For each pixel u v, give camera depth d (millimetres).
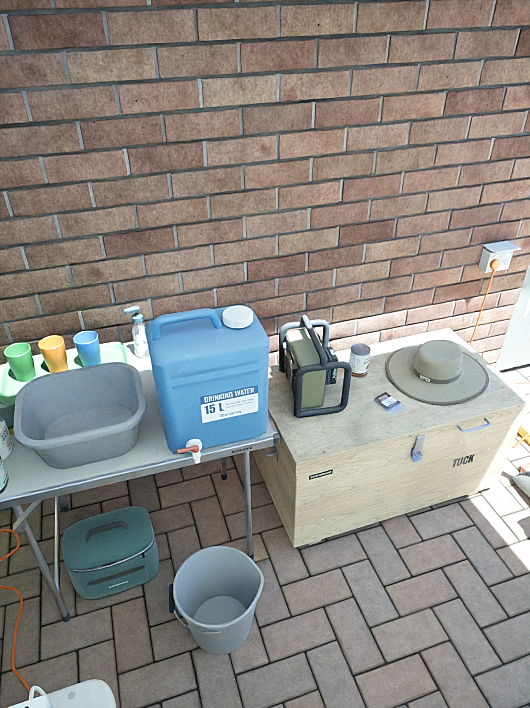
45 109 1445
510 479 2226
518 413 1892
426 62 1704
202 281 1894
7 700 1575
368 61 1636
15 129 1448
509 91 1843
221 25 1459
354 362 1949
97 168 1570
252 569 1665
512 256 2307
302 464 1664
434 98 1771
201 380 1281
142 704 1562
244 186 1746
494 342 2586
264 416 1425
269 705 1557
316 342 1740
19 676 1619
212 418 1365
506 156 1993
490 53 1745
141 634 1726
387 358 2085
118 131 1532
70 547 1741
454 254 2189
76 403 1535
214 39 1473
